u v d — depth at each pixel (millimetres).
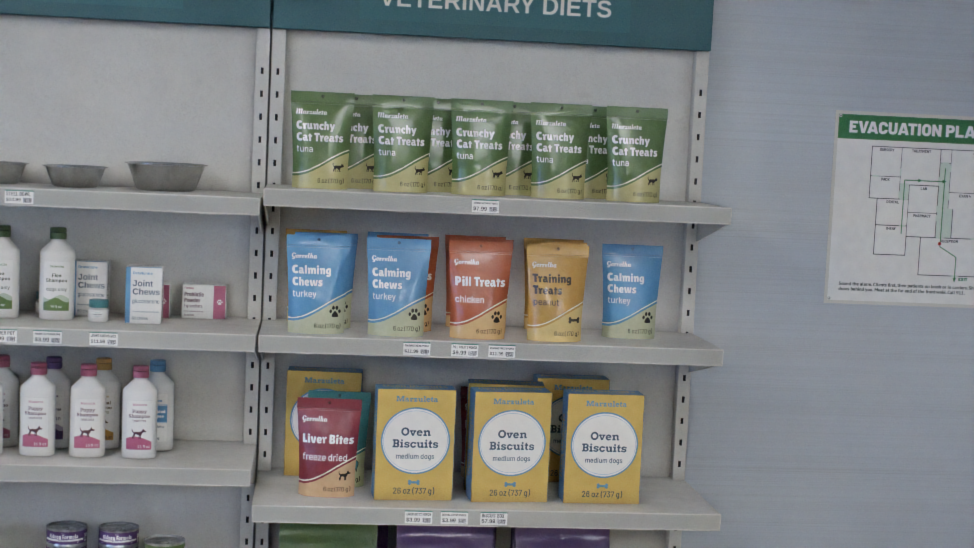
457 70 3608
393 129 3443
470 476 3408
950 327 3826
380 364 3652
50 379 3441
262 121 3542
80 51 3515
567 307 3428
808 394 3804
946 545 3877
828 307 3789
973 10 3760
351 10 3526
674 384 3731
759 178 3742
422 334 3416
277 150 3552
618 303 3533
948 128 3778
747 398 3788
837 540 3846
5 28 3494
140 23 3524
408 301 3387
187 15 3489
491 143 3470
